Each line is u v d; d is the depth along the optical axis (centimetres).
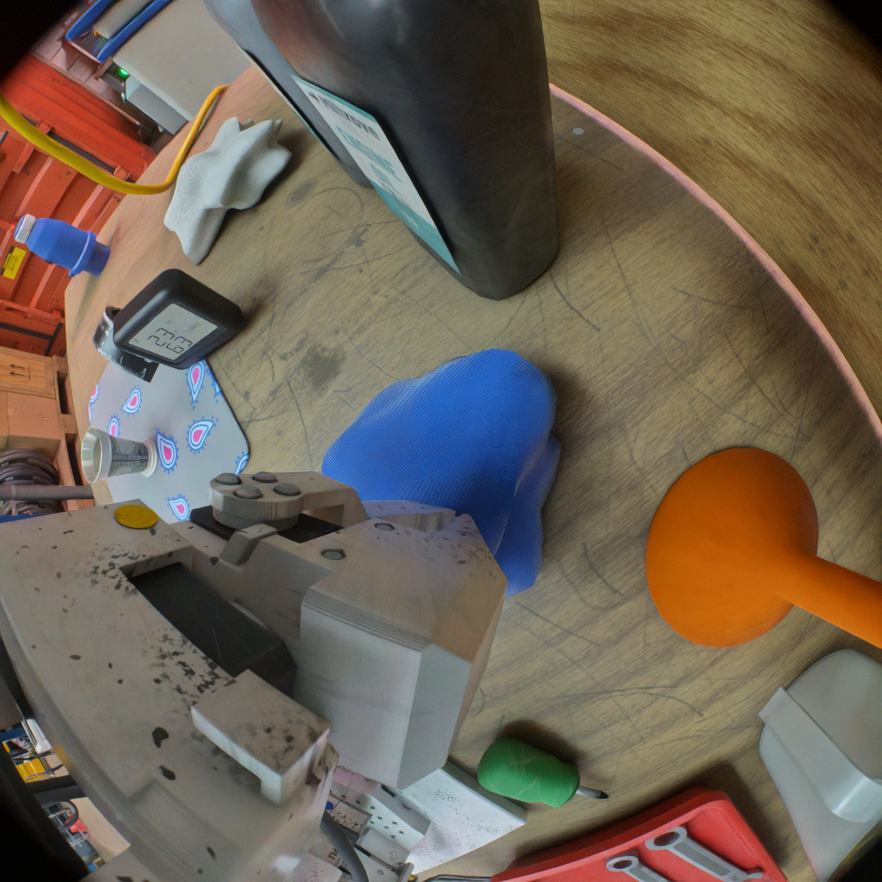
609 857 16.4
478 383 15.9
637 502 19.2
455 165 10.4
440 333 22.3
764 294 17.8
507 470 15.8
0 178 61.8
